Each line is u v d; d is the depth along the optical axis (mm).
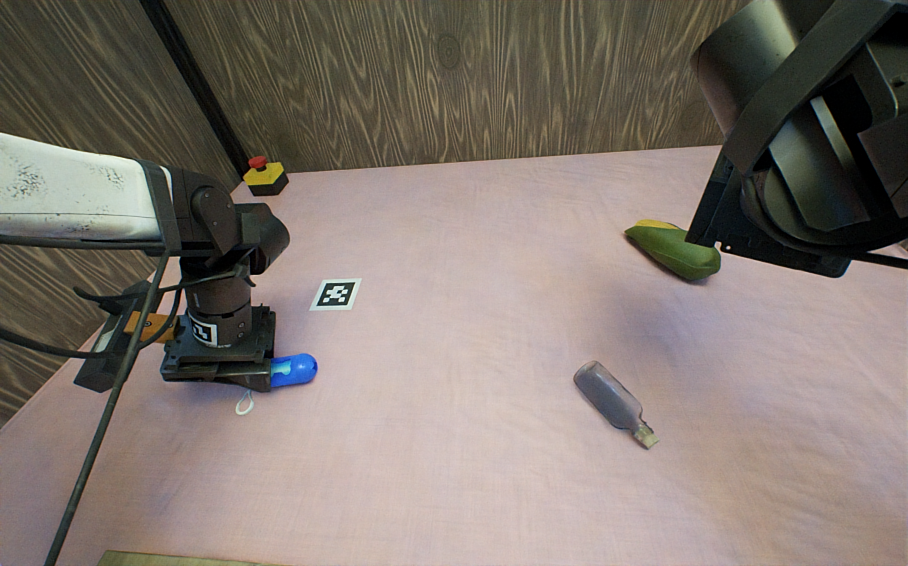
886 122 127
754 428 385
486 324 524
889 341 439
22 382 508
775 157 169
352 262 661
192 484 406
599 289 550
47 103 544
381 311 565
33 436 472
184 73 774
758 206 182
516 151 871
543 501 357
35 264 525
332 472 399
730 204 264
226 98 834
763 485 347
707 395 416
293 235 746
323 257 681
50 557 197
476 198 773
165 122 737
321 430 435
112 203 239
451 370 476
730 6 650
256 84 807
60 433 471
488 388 451
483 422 421
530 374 459
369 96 807
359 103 819
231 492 395
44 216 206
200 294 335
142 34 693
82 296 314
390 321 548
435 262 636
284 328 561
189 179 289
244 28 731
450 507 362
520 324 518
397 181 865
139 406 487
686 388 424
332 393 470
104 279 617
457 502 365
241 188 928
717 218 269
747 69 170
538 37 705
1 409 486
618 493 356
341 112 836
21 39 516
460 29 705
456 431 417
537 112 804
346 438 425
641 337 481
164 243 262
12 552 376
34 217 201
